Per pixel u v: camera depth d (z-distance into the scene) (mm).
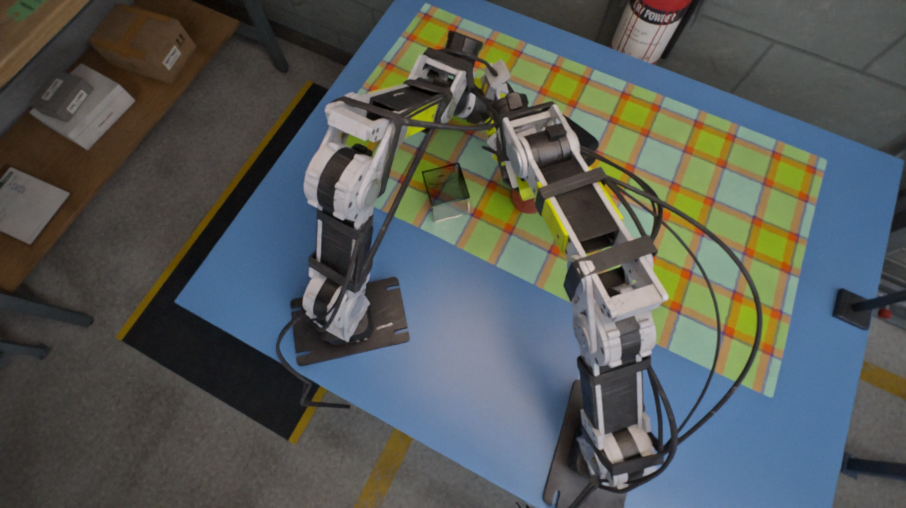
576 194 552
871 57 1048
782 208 948
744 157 989
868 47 1033
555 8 1333
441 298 892
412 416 819
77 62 1880
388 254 923
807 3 1015
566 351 855
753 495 771
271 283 905
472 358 852
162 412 1613
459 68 767
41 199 1663
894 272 1503
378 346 851
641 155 994
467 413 820
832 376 835
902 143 1189
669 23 1059
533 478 783
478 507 1503
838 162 984
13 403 1628
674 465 788
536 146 585
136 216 1872
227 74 2110
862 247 918
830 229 932
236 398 1622
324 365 851
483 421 815
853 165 981
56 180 1694
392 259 920
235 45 2168
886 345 1666
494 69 791
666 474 783
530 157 583
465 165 989
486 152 1000
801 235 927
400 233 938
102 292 1764
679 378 836
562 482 771
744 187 965
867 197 955
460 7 1142
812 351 850
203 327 1710
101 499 1522
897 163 982
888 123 1161
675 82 1059
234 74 2110
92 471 1551
